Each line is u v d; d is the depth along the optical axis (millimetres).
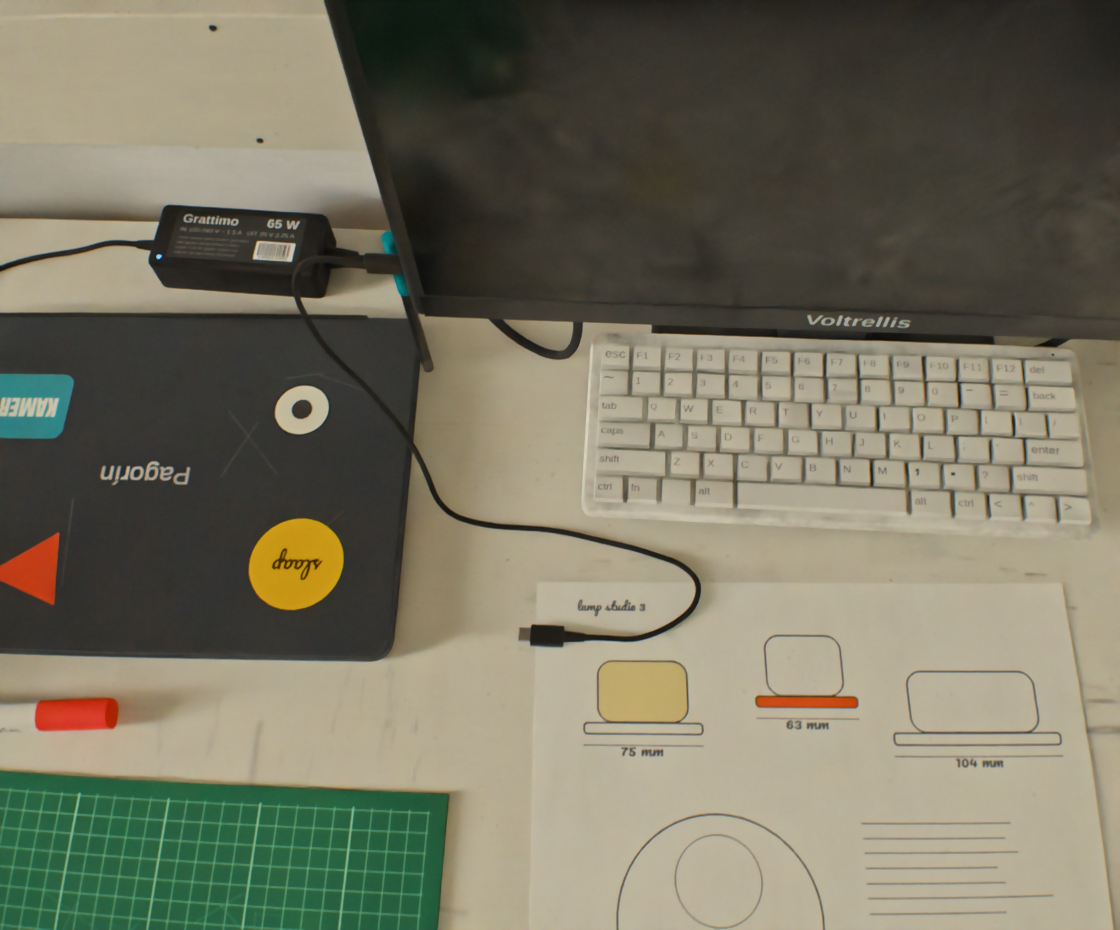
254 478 656
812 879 568
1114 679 605
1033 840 571
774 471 633
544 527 651
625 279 556
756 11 396
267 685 621
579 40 414
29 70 643
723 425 651
